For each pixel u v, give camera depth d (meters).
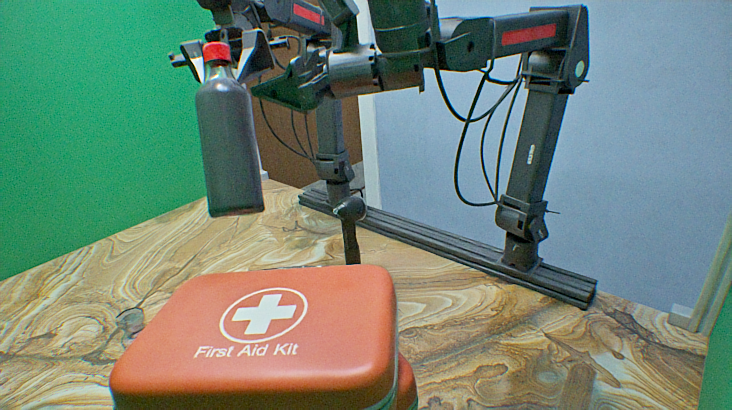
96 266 0.963
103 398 0.629
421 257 0.915
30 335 0.764
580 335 0.684
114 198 1.074
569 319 0.718
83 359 0.704
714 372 0.511
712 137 0.885
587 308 0.740
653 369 0.614
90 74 0.964
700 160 0.916
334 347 0.356
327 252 0.956
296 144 2.534
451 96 1.251
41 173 0.939
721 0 0.790
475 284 0.820
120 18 0.981
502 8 1.058
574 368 0.626
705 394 0.521
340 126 0.998
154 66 1.067
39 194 0.946
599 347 0.659
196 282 0.479
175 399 0.339
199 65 0.560
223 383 0.335
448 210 1.431
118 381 0.347
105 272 0.938
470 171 1.313
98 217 1.056
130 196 1.104
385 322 0.383
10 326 0.790
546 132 0.675
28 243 0.953
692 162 0.927
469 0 1.103
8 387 0.657
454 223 1.437
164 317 0.422
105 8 0.952
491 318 0.733
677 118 0.913
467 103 1.227
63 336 0.757
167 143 1.144
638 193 1.025
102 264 0.969
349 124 2.829
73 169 0.986
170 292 0.858
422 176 1.445
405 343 0.694
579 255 1.190
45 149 0.933
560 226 1.192
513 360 0.648
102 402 0.623
